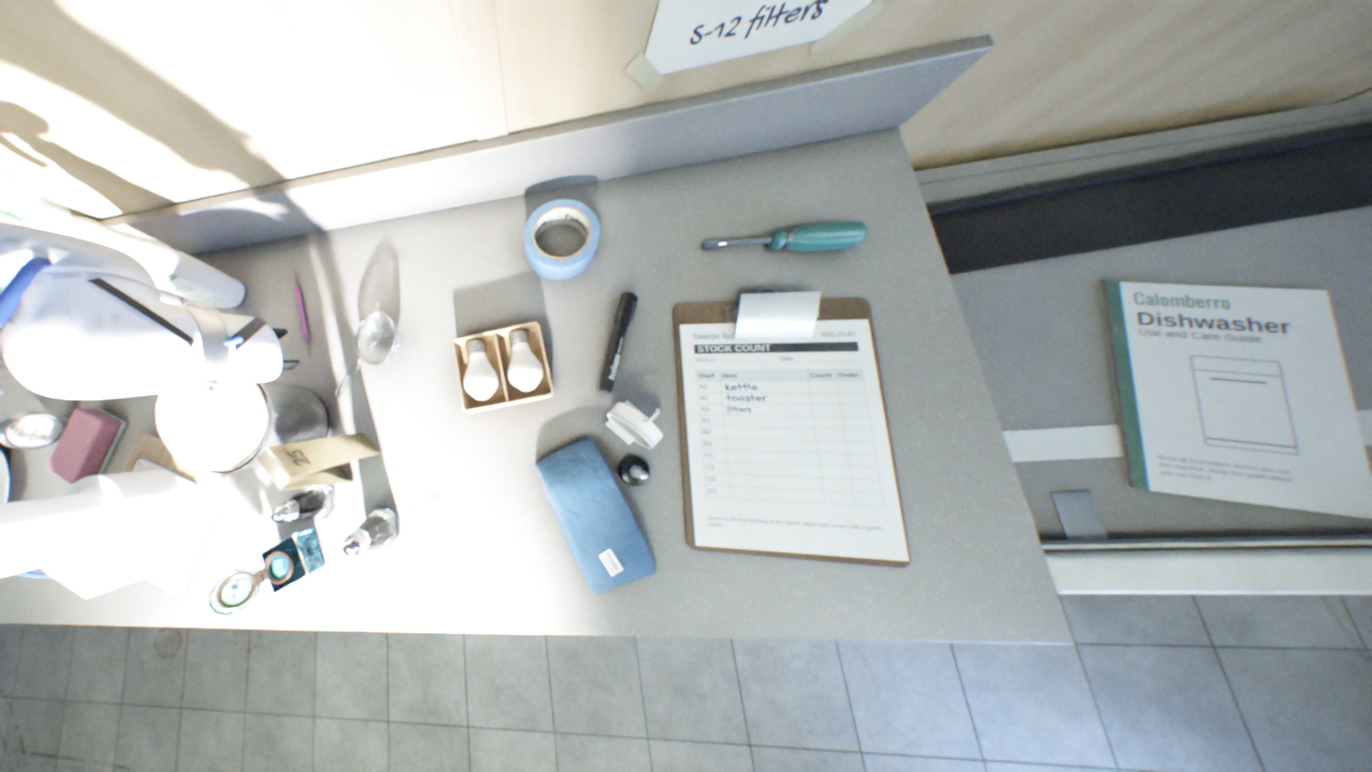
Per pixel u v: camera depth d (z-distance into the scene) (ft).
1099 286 1.393
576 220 1.476
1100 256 1.411
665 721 3.606
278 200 1.524
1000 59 1.192
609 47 1.068
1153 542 1.208
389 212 1.655
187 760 4.394
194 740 4.423
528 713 3.833
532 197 1.595
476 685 3.971
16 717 4.917
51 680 4.922
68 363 0.668
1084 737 3.062
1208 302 1.314
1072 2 1.035
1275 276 1.306
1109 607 3.177
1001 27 1.090
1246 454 1.225
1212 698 2.970
